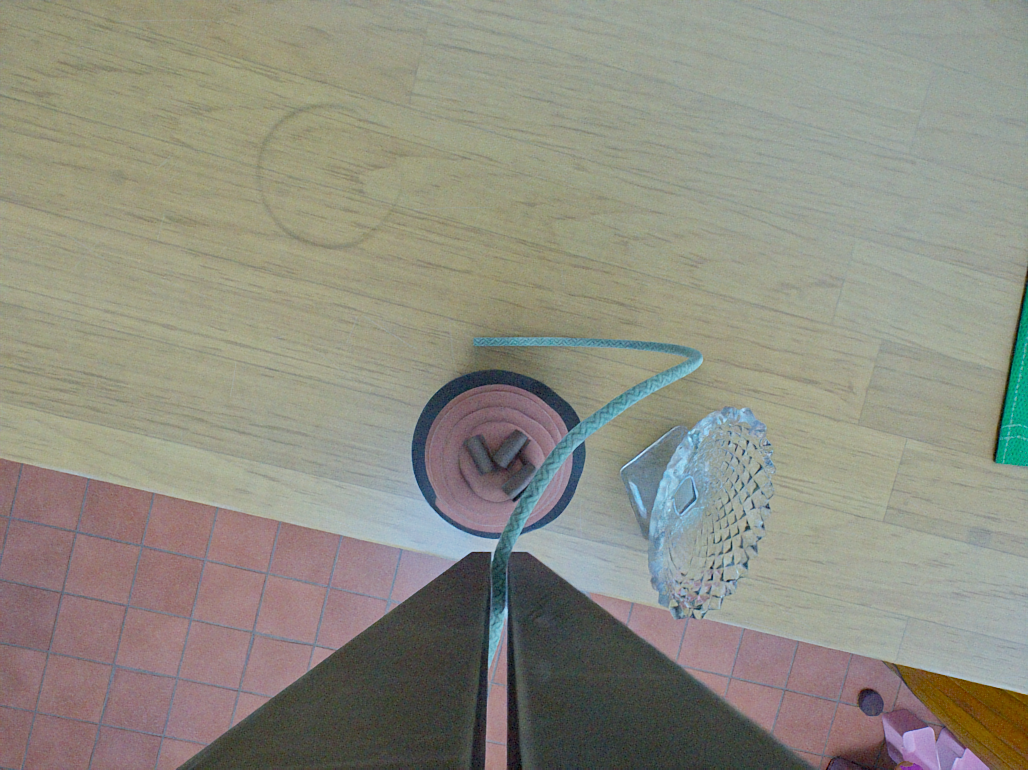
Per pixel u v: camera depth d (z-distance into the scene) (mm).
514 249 193
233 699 1103
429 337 194
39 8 180
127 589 1077
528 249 194
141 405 189
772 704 1170
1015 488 210
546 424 150
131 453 190
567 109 192
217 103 185
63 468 189
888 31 196
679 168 195
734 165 196
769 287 200
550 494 152
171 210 186
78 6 181
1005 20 199
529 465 135
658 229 196
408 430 195
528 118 191
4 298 185
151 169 185
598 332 197
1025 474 210
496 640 106
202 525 1078
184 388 190
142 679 1090
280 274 189
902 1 196
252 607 1093
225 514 1079
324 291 191
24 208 183
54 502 1059
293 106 186
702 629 1151
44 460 189
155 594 1081
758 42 194
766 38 194
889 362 204
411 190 190
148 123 184
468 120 190
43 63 181
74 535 1066
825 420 204
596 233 195
